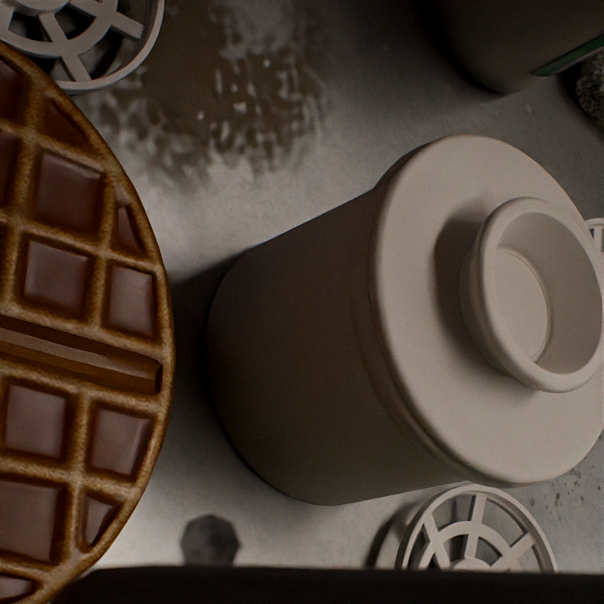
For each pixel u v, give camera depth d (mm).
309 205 449
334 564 430
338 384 358
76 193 340
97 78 395
